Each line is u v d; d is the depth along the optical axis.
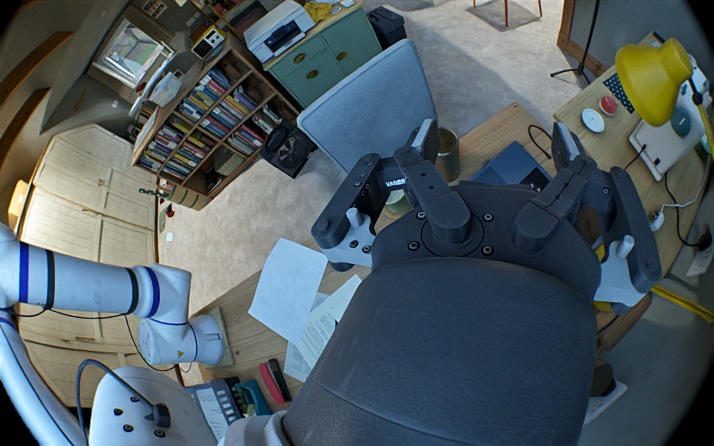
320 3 1.376
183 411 0.094
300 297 0.668
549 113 1.176
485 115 1.358
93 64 1.745
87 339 1.034
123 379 0.087
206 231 2.085
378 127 0.809
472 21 1.620
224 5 2.461
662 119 0.117
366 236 0.099
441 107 1.498
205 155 1.752
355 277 0.624
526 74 1.303
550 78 1.216
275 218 1.764
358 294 0.057
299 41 1.342
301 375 0.592
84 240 1.474
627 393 0.136
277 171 1.900
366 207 0.117
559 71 1.143
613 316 0.317
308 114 0.658
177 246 2.264
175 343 0.553
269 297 0.709
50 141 1.189
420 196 0.088
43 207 1.021
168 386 0.112
